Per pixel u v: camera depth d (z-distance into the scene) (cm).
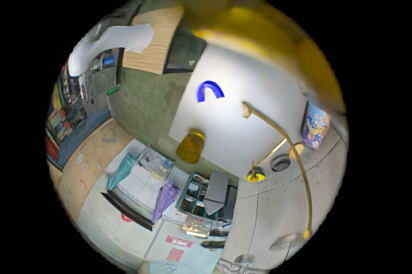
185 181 206.0
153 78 94.7
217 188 146.9
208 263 65.0
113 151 159.0
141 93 115.5
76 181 54.1
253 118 20.9
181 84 91.3
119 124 205.2
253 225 22.4
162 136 162.4
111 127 186.0
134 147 195.4
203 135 30.5
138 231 85.8
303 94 9.5
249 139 25.2
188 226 117.0
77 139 89.0
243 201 38.9
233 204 158.7
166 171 187.7
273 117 18.2
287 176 23.9
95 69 50.2
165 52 26.9
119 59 79.4
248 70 14.3
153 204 140.8
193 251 91.0
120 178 130.7
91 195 70.4
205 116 25.8
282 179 25.7
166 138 161.7
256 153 27.3
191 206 156.8
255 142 24.9
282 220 12.9
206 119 26.3
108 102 165.4
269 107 17.3
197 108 25.0
